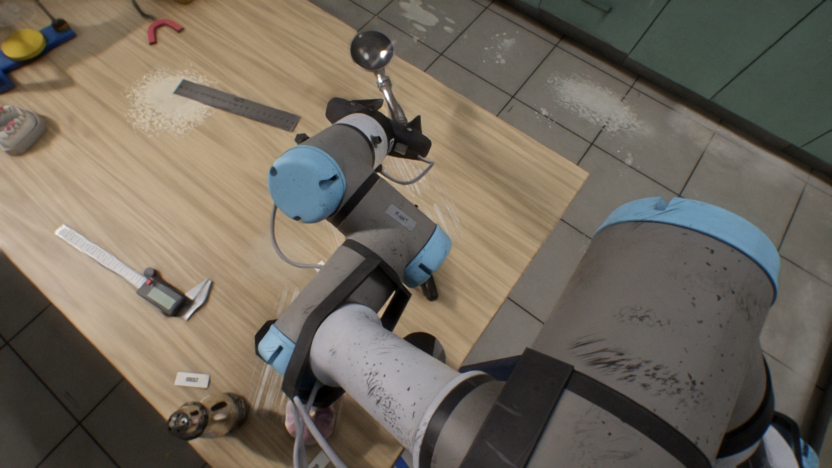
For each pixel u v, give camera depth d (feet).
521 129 5.513
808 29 4.190
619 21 5.324
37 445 3.941
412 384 0.666
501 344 4.410
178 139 1.948
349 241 1.080
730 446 0.589
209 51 2.166
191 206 1.814
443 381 0.640
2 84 1.998
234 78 2.099
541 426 0.462
